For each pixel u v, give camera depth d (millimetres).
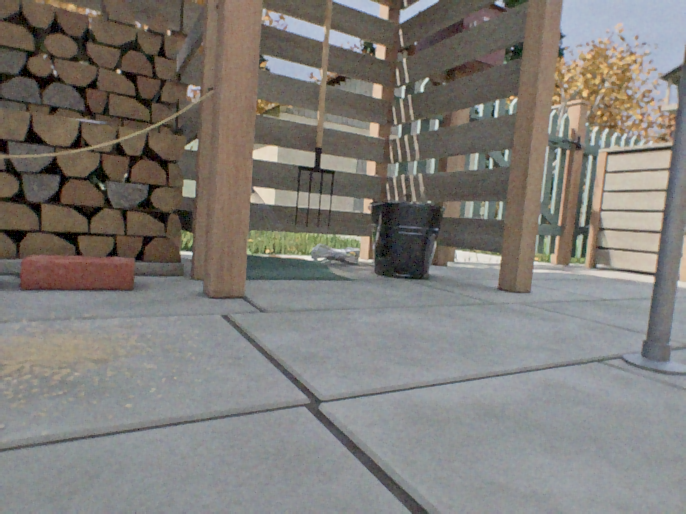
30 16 1285
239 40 961
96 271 980
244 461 355
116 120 1426
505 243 1524
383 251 1650
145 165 1232
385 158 2284
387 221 1616
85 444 361
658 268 714
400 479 349
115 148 1435
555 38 1443
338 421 439
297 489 324
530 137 1448
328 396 501
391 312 995
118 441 370
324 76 1973
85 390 464
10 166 1150
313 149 2063
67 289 960
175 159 1265
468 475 359
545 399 538
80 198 1170
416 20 2090
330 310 984
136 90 1503
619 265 2853
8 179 1082
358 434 413
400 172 2424
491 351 736
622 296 1611
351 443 407
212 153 1010
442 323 922
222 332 726
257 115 1919
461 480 351
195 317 811
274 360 622
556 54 1454
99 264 980
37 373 499
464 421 459
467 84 1786
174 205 1277
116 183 1204
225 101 961
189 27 1751
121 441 370
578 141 2973
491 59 2108
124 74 1461
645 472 385
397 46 2219
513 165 1504
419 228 1596
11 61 1281
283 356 626
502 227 1611
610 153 2990
